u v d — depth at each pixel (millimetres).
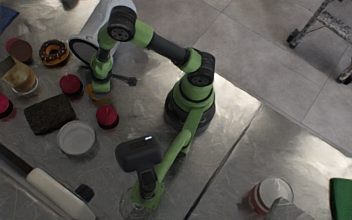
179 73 1245
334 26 2165
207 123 1118
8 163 1896
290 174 1116
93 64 942
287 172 1118
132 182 1059
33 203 310
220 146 1136
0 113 1115
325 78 2345
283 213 572
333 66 2393
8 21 1267
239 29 2465
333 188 1097
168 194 1053
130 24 768
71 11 1320
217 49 2373
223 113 1190
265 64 2353
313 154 1154
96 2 1350
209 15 2496
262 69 2333
